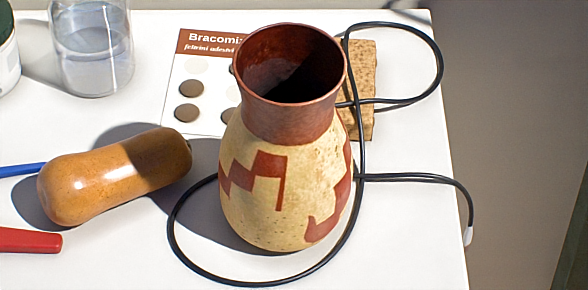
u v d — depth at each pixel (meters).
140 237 1.138
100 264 1.119
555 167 1.530
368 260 1.129
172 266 1.120
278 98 1.117
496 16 1.350
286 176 1.051
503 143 1.496
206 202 1.164
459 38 1.371
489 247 1.639
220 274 1.116
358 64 1.238
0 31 1.185
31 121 1.218
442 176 1.177
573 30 1.368
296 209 1.071
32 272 1.112
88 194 1.109
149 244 1.133
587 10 1.348
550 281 1.697
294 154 1.041
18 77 1.241
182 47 1.282
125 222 1.148
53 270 1.114
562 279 1.535
